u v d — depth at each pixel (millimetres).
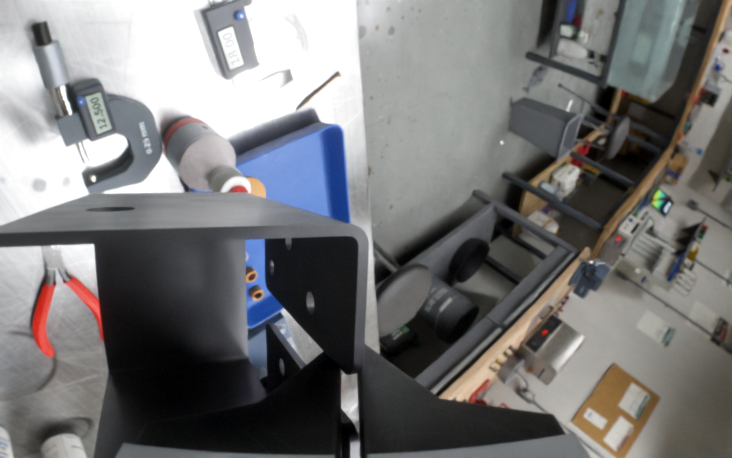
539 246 3210
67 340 342
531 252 3126
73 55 234
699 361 2308
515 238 3203
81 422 401
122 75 266
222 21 282
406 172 2154
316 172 453
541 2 2136
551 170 3022
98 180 282
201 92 318
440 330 2307
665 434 2002
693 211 3399
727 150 3152
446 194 2560
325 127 392
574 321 2671
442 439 67
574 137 2468
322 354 113
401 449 65
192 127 303
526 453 60
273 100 370
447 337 2273
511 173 3075
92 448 432
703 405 2081
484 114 2364
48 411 360
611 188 3703
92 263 326
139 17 251
